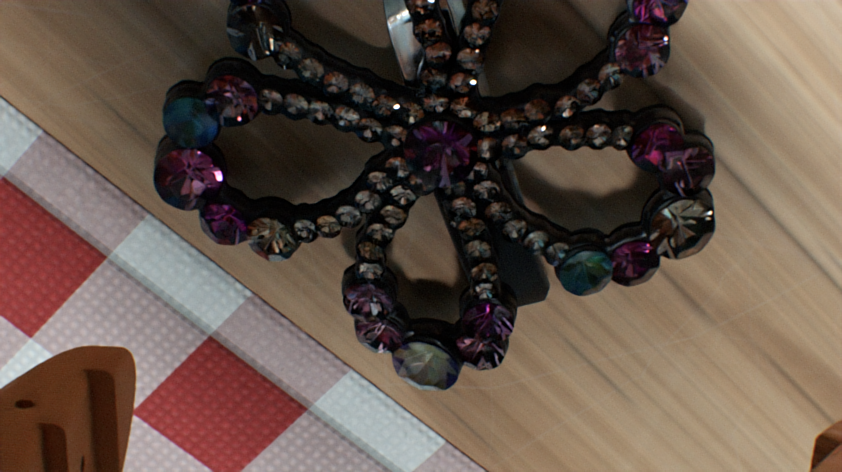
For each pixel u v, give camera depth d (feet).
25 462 0.442
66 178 0.731
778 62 0.701
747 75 0.704
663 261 0.747
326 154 0.726
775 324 0.760
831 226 0.736
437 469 0.798
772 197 0.730
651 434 0.790
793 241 0.740
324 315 0.764
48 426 0.458
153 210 0.741
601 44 0.699
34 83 0.714
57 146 0.724
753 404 0.781
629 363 0.772
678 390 0.778
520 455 0.797
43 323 0.766
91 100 0.717
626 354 0.770
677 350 0.768
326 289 0.757
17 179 0.732
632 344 0.767
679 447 0.793
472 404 0.784
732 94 0.708
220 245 0.748
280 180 0.732
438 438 0.790
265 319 0.762
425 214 0.739
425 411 0.787
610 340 0.766
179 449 0.797
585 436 0.791
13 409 0.463
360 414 0.785
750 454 0.794
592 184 0.730
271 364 0.773
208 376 0.777
